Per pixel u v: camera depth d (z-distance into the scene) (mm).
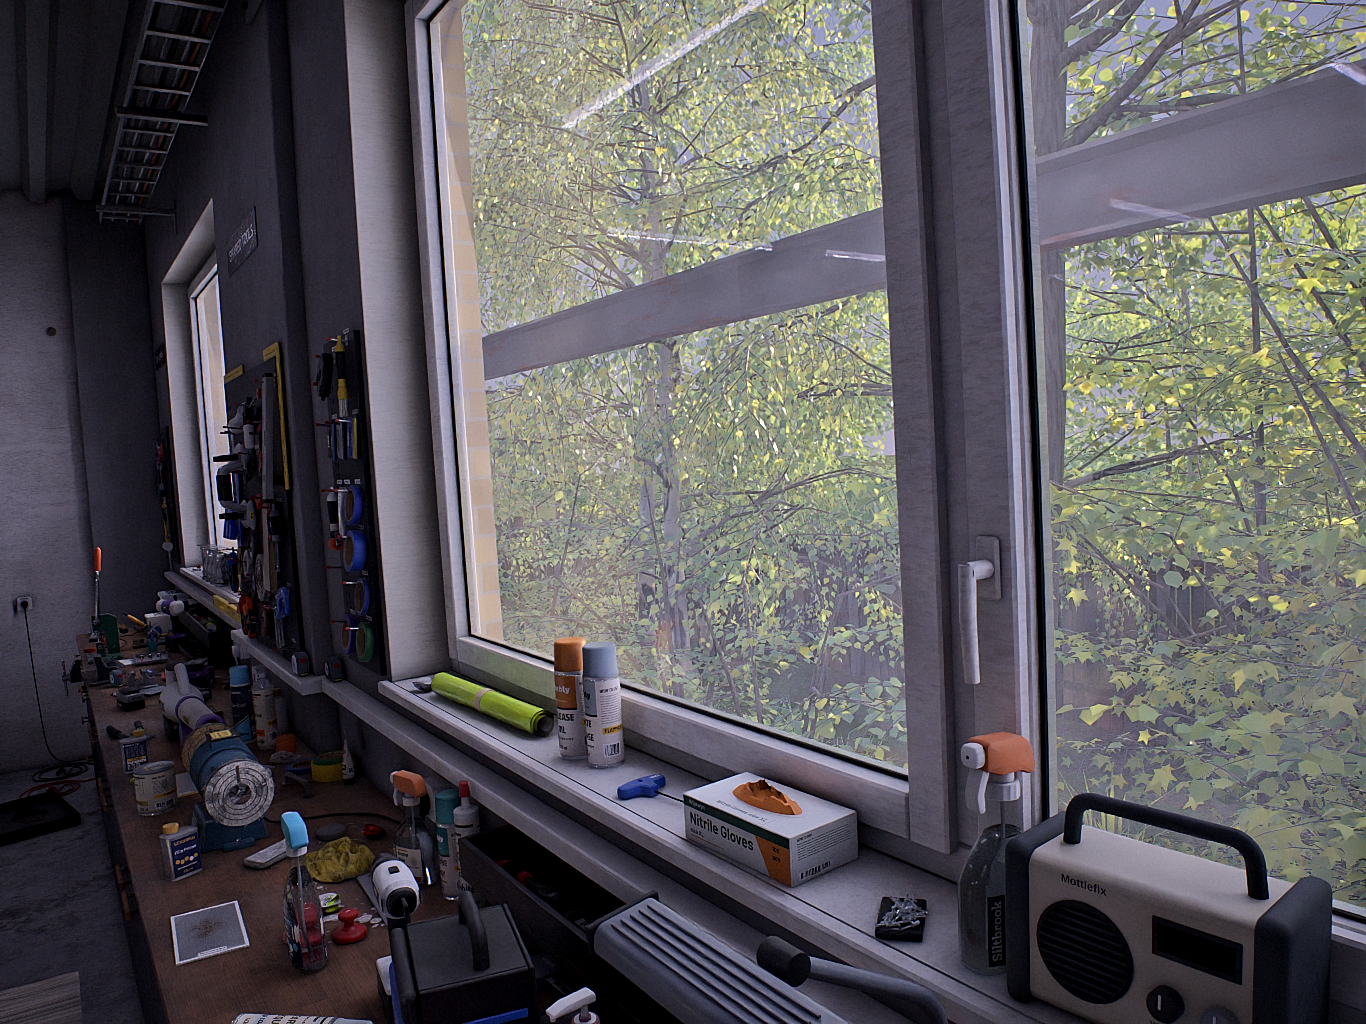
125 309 6162
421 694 2247
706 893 1297
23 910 3953
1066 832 880
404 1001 1161
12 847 4670
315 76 2535
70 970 3441
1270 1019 696
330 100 2434
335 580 2774
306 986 1594
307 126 2636
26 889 4166
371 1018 1491
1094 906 817
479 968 1213
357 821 2353
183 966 1672
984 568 1005
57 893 4117
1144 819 818
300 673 2841
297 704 3098
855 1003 1027
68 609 6124
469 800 2020
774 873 1180
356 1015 1501
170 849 2033
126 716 3514
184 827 2090
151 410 6269
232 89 3184
